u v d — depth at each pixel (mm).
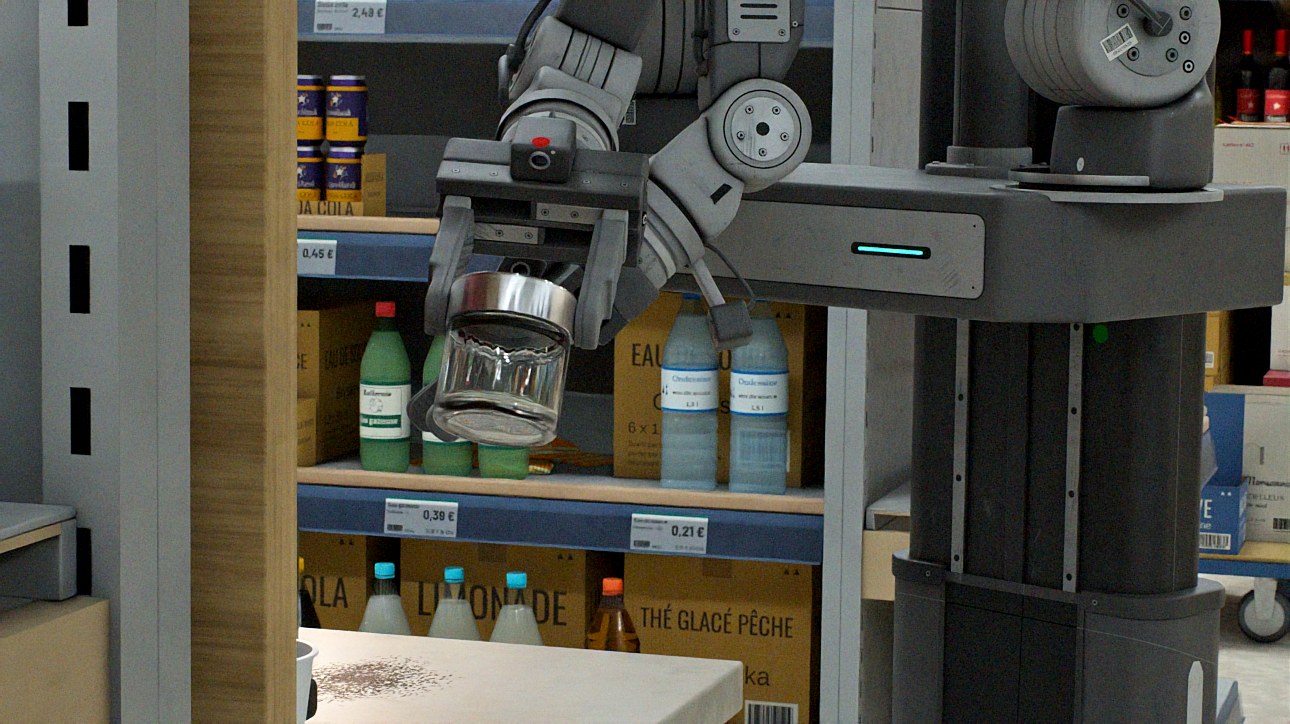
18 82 1052
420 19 4563
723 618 4632
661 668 1811
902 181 1940
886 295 1860
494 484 4525
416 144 5074
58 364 1025
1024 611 2117
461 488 4542
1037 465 2106
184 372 1068
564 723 1660
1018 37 1846
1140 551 2055
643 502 4456
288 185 1138
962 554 2155
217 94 1121
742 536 4407
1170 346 2044
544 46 1681
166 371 1054
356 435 4938
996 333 2124
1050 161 1899
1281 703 5818
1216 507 6366
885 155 4431
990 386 2131
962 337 2141
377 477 4582
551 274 1753
